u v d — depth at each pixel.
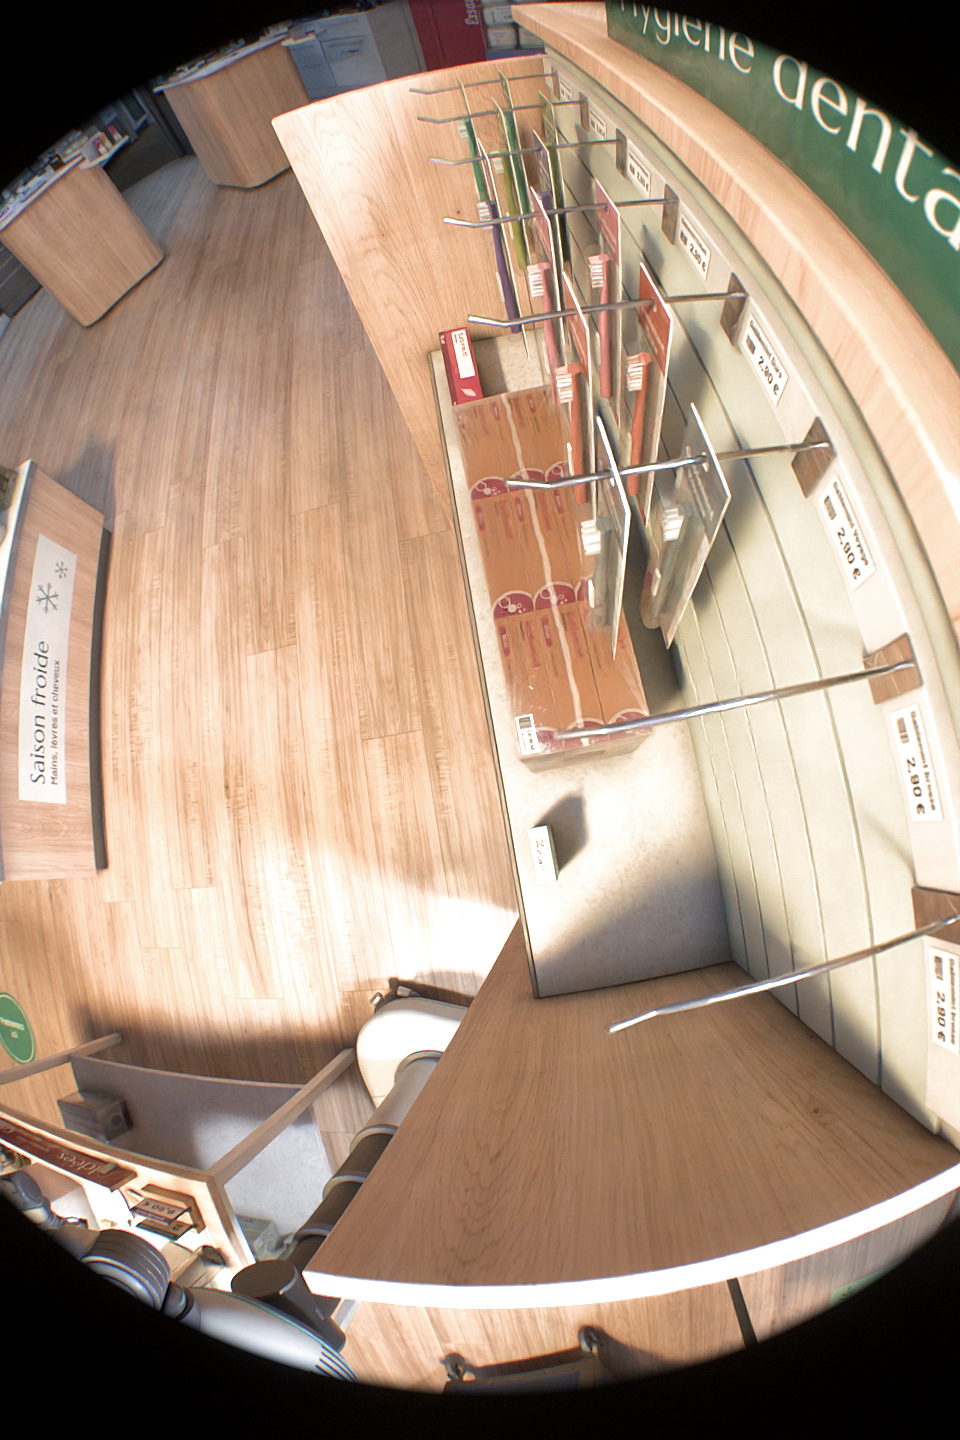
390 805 1.539
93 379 2.235
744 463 0.341
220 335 2.108
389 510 1.741
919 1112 0.191
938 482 0.131
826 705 0.301
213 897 1.554
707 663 0.541
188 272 2.326
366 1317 1.146
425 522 1.712
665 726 0.677
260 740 1.638
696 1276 0.152
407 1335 1.110
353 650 1.654
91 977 1.554
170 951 1.536
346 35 2.067
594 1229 0.200
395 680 1.614
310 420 1.883
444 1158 0.294
